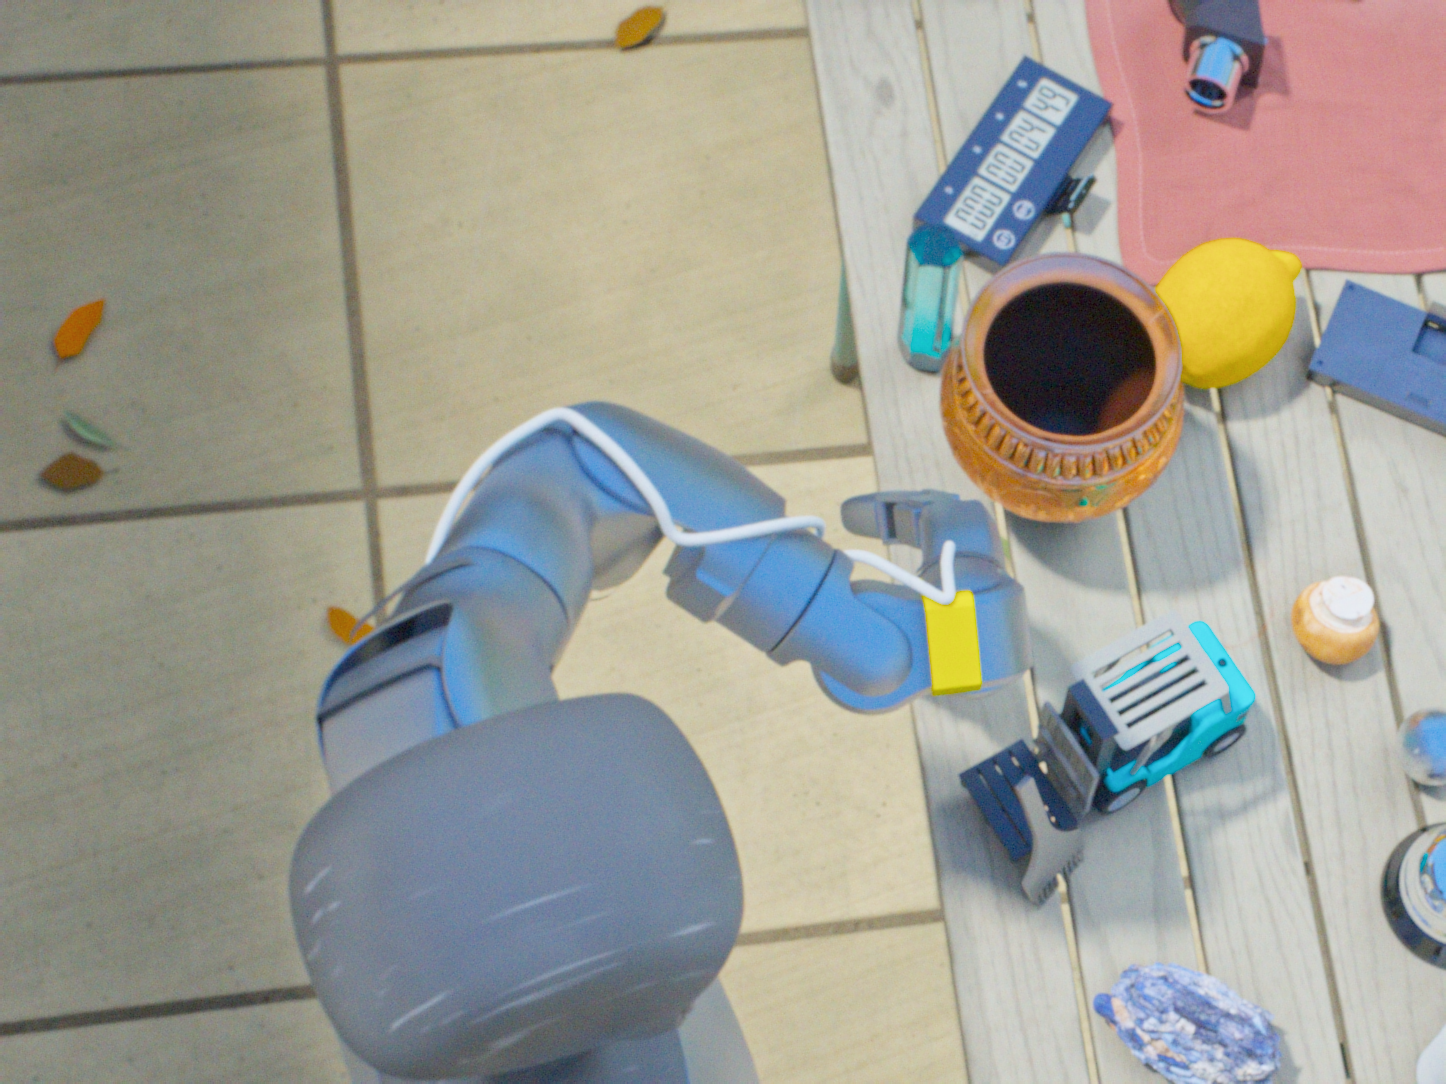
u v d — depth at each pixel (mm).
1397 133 1779
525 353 2440
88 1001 2197
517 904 911
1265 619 1654
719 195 2521
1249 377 1707
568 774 930
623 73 2549
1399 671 1654
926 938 2311
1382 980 1586
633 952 930
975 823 1583
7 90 2453
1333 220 1751
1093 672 1521
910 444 1658
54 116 2451
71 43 2478
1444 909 1564
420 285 2447
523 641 1174
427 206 2474
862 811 2341
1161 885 1587
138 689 2287
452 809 917
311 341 2415
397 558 2357
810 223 2525
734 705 2356
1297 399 1706
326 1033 2214
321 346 2415
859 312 1683
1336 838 1612
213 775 2272
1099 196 1735
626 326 2463
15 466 2338
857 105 1732
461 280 2455
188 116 2470
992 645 1350
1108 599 1643
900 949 2305
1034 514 1578
